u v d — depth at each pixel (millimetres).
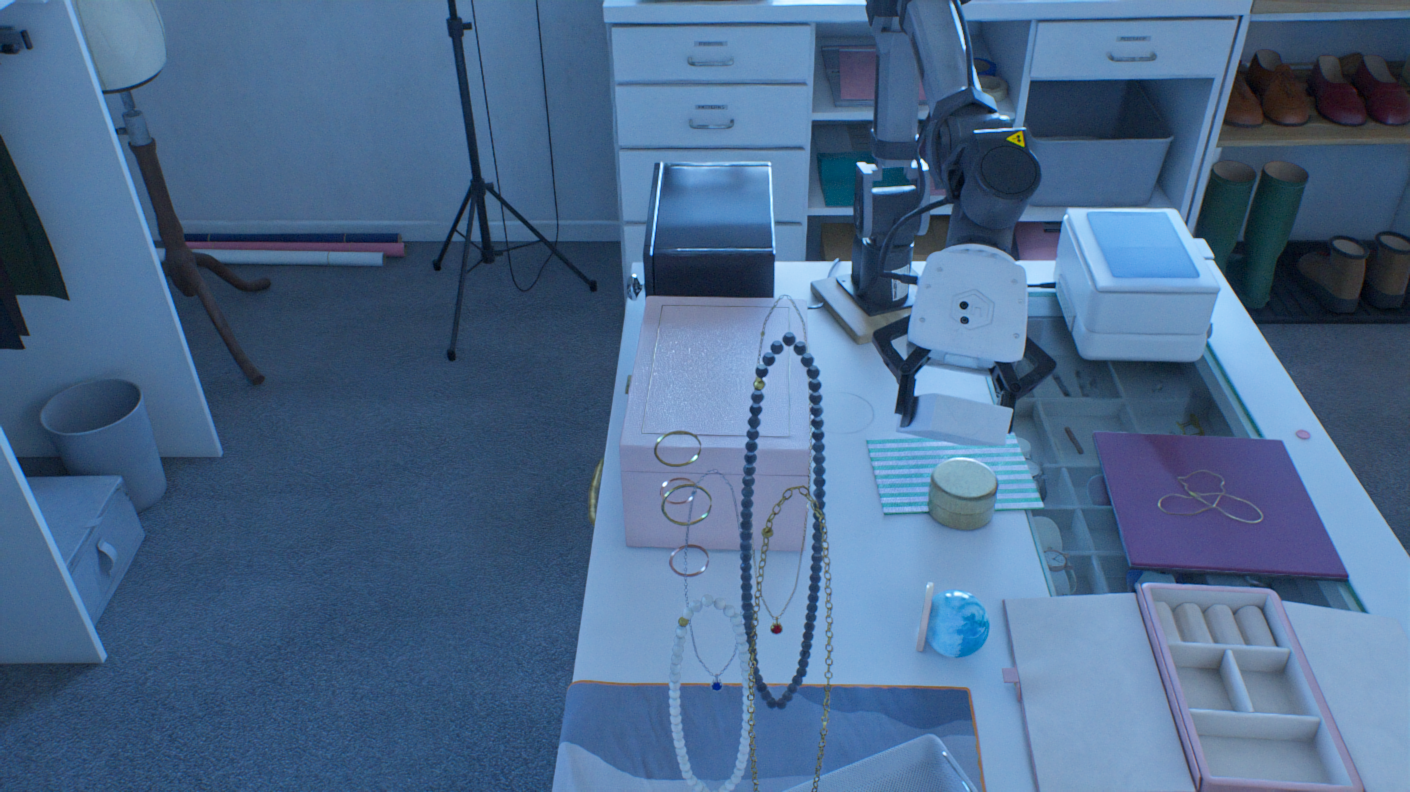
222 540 2553
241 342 3176
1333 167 3402
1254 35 3183
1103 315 1389
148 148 2833
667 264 1335
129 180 2375
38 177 2367
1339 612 1088
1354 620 1082
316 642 2315
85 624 2221
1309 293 3281
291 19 3240
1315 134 2842
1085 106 3225
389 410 2921
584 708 1023
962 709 1021
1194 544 1171
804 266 1638
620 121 2780
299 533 2567
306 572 2470
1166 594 1090
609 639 1092
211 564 2495
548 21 3225
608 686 1045
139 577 2468
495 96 3355
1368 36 3181
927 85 1183
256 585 2443
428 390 2987
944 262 1072
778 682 1048
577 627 2334
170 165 3506
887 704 1026
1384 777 943
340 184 3528
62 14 2173
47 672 2269
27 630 2232
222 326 3011
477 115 3390
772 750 989
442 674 2244
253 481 2710
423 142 3443
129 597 2422
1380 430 2804
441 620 2355
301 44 3280
